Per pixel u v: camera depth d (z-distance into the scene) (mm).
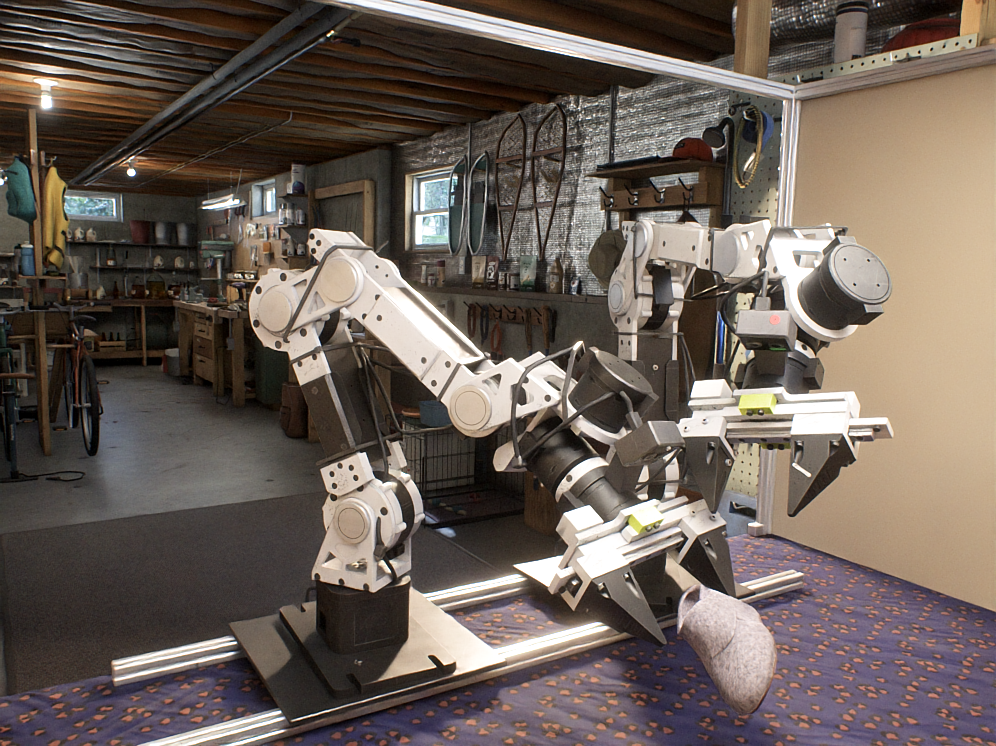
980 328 1053
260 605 3121
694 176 3687
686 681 851
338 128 5568
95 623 2922
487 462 5085
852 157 1198
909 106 1120
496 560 3701
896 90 1135
